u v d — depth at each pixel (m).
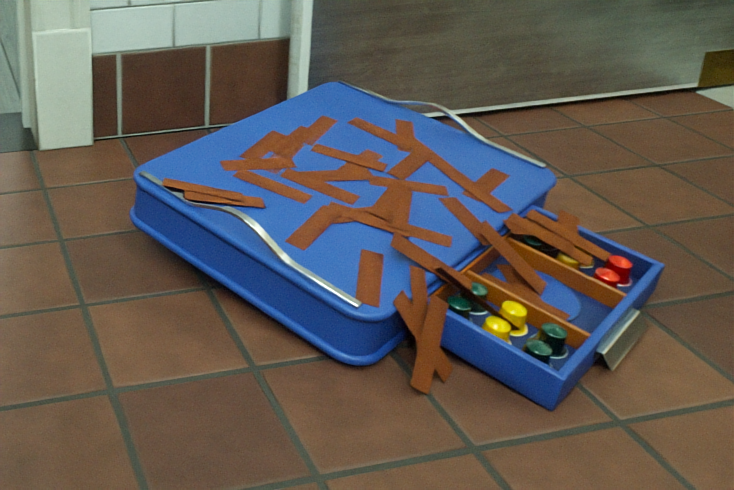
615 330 0.966
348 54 1.491
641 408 0.891
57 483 0.818
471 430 0.868
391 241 1.043
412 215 1.096
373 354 0.954
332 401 0.912
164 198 1.100
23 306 1.083
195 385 0.940
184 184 1.117
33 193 1.362
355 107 1.357
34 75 1.467
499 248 1.044
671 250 1.164
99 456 0.849
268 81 1.574
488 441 0.854
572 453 0.837
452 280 0.980
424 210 1.108
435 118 1.594
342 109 1.348
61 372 0.966
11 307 1.082
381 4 1.473
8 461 0.846
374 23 1.482
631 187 1.330
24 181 1.401
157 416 0.898
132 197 1.342
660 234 1.205
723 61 1.662
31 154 1.499
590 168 1.393
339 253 1.015
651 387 0.919
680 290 1.079
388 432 0.869
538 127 1.546
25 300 1.095
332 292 0.947
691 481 0.801
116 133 1.549
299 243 1.027
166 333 1.026
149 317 1.055
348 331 0.942
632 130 1.523
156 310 1.068
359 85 1.515
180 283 1.122
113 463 0.840
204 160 1.185
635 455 0.832
